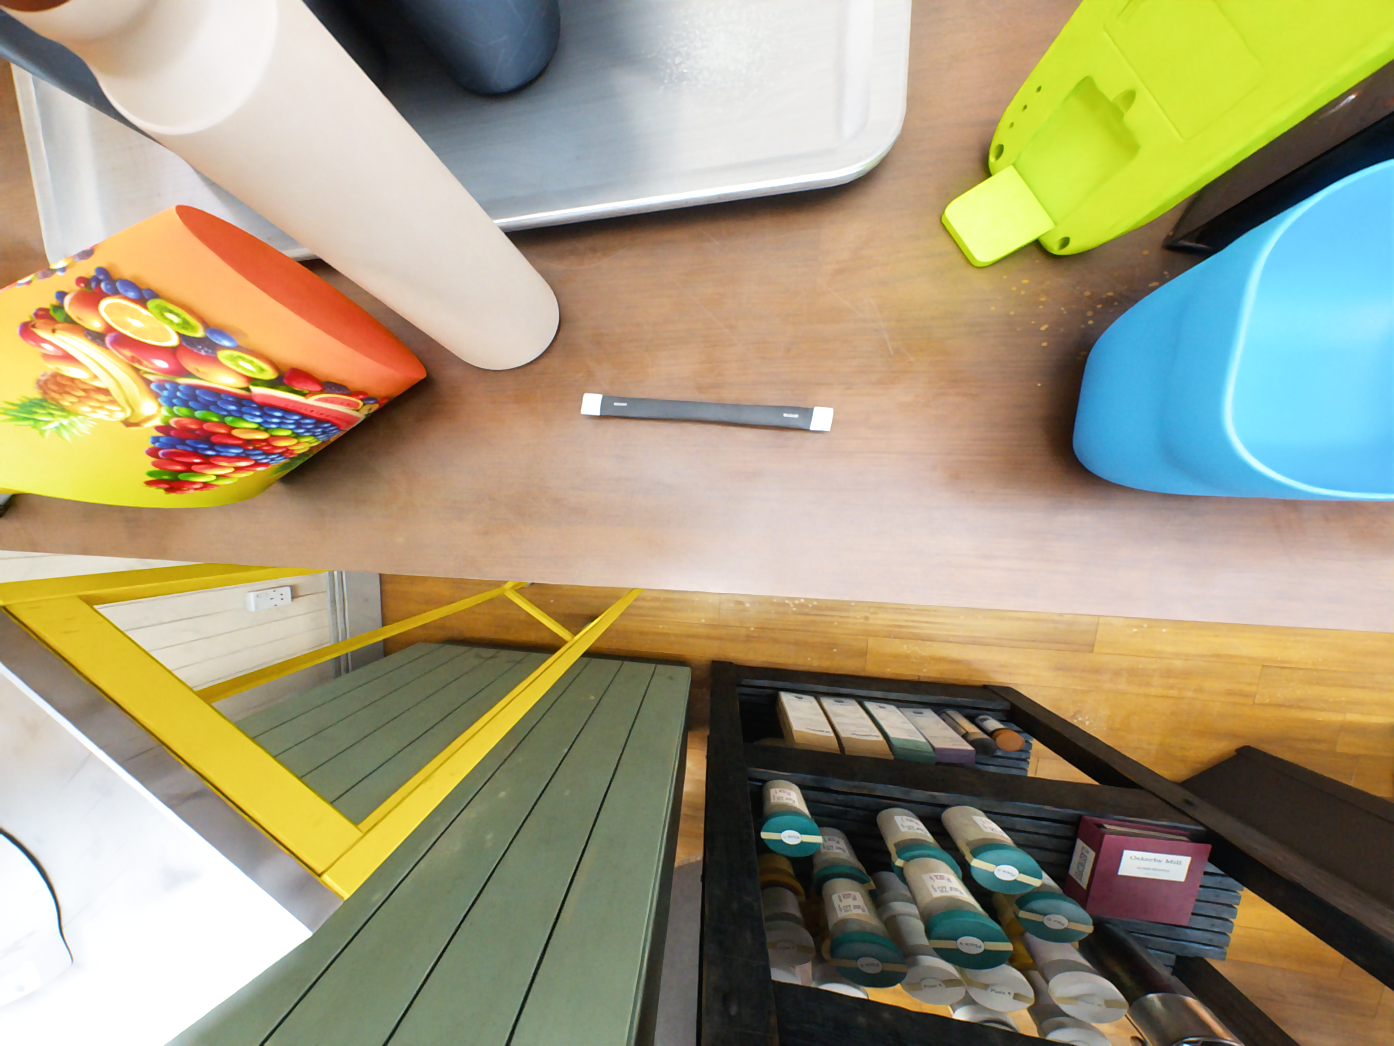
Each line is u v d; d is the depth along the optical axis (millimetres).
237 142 57
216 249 80
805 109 110
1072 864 575
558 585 1175
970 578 118
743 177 106
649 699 845
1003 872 512
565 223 119
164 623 789
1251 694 910
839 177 103
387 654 1311
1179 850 530
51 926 180
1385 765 882
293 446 123
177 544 170
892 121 99
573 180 123
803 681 999
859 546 123
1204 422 70
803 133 111
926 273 111
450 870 435
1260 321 94
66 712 169
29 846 180
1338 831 744
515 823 503
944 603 120
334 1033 299
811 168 103
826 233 114
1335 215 70
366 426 147
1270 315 93
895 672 1039
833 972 561
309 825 186
